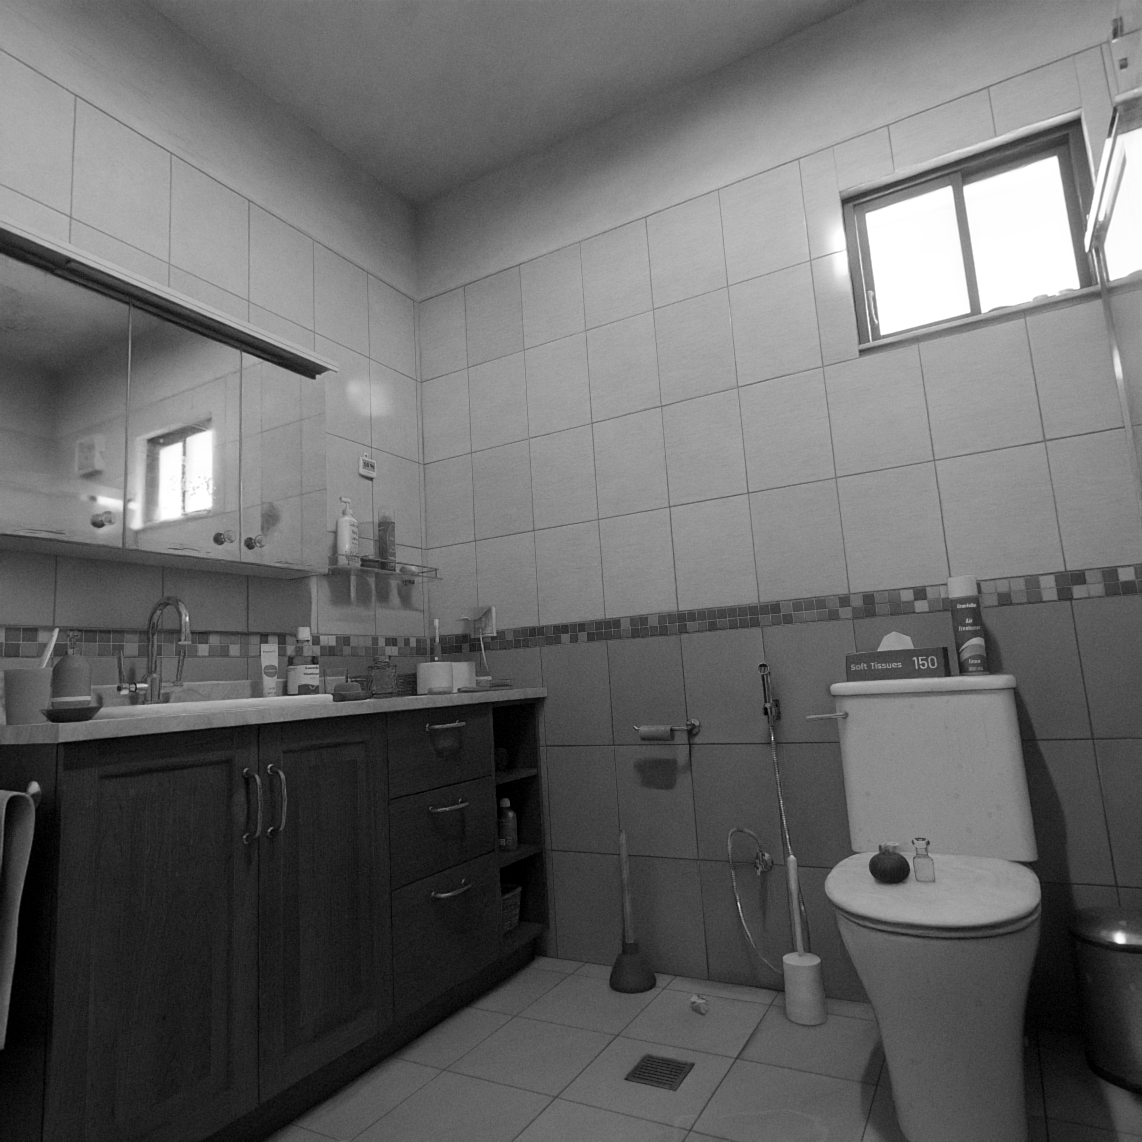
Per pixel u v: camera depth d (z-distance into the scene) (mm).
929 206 2148
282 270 2404
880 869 1431
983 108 2044
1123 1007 1519
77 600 1737
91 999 1227
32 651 1642
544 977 2268
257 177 2372
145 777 1354
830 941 2023
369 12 2178
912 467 2040
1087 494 1839
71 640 1620
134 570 1862
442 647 2768
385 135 2664
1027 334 1939
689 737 2272
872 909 1315
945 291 2104
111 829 1290
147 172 2031
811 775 2089
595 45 2339
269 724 1588
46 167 1799
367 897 1772
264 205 2383
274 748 1591
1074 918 1636
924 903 1309
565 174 2719
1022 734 1855
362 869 1765
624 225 2567
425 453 2904
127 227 1960
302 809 1635
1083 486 1845
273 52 2293
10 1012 1234
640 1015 1976
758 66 2390
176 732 1429
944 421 2013
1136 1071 1498
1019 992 1307
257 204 2347
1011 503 1917
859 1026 1844
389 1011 1777
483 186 2905
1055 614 1847
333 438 2506
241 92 2359
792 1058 1712
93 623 1761
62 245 1600
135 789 1332
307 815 1644
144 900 1320
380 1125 1548
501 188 2860
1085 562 1827
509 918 2343
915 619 2000
